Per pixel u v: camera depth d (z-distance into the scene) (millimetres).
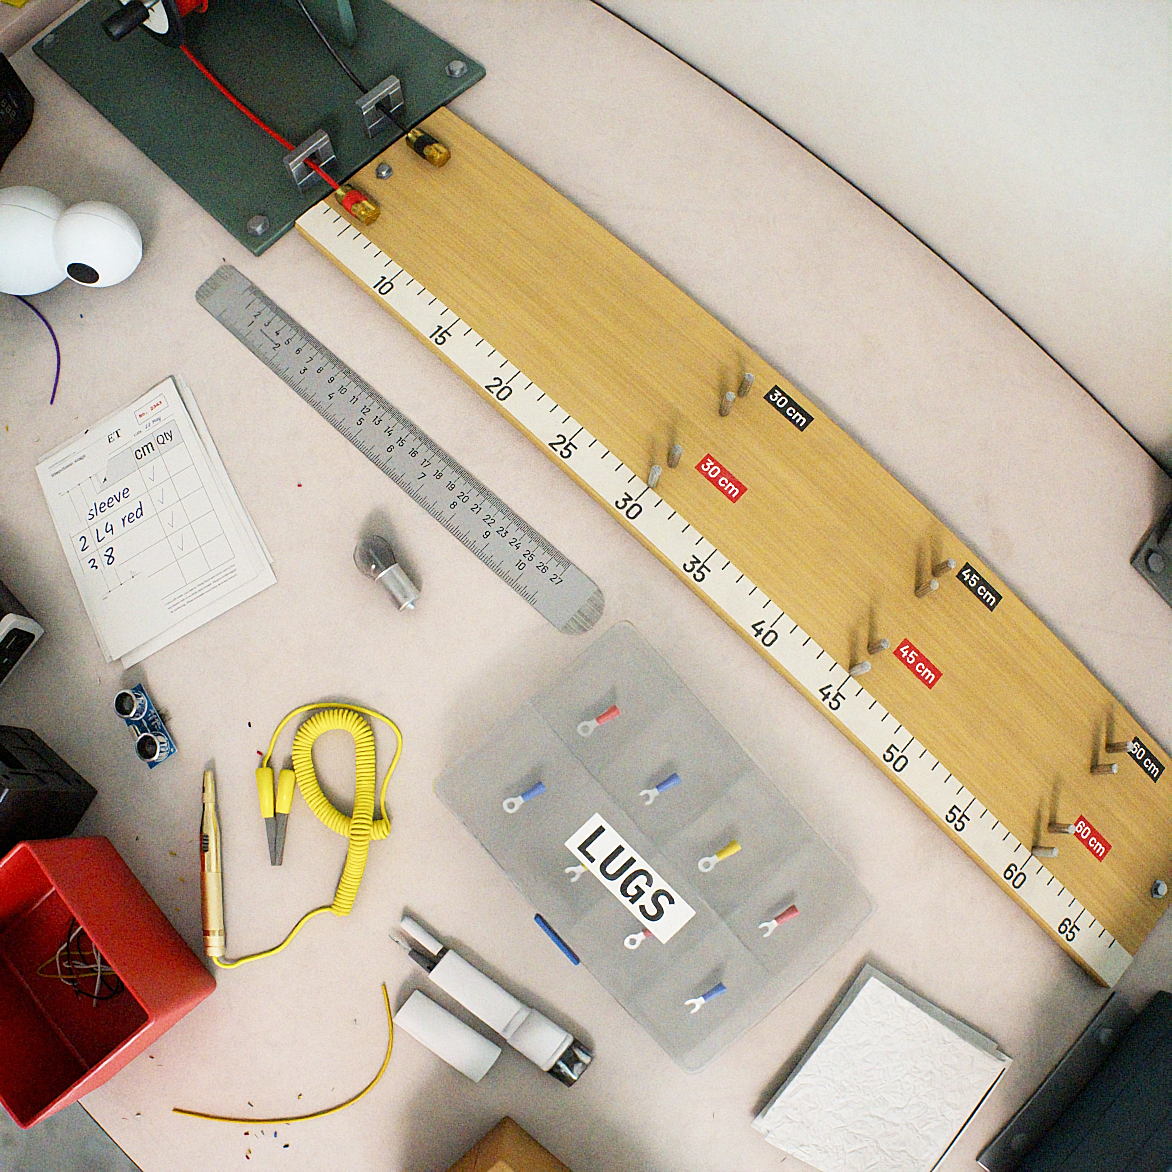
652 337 539
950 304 561
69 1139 598
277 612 516
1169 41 327
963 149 487
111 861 467
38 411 542
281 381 545
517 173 564
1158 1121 376
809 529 516
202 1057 462
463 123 573
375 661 511
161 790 494
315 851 489
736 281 561
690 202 574
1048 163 445
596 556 524
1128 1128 392
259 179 568
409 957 477
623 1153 454
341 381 544
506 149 582
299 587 519
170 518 525
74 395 544
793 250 567
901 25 446
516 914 483
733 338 540
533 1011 464
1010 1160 446
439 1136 456
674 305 544
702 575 509
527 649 513
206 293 557
